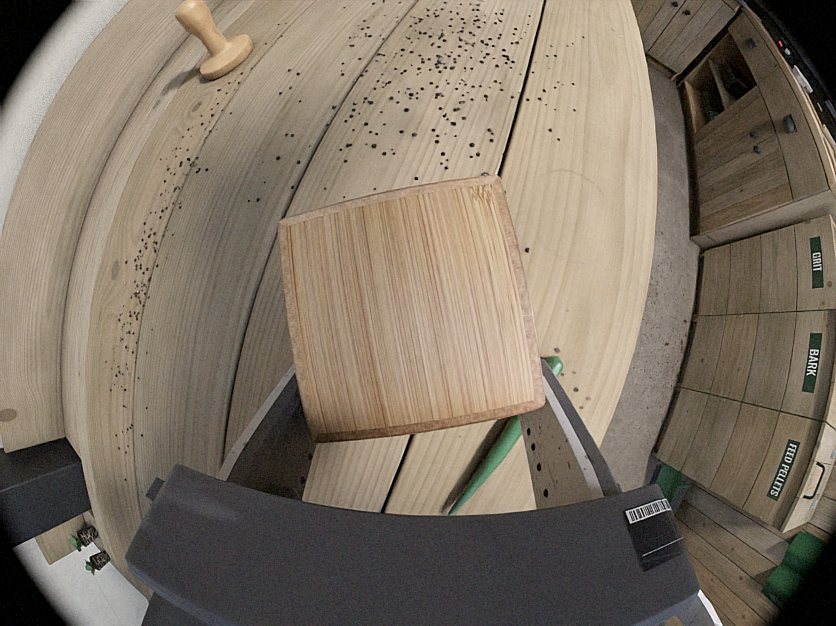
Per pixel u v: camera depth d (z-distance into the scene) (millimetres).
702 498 794
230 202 186
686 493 915
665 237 1010
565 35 177
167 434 184
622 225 170
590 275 171
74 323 199
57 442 183
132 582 187
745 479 427
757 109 417
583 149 173
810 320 325
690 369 908
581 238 172
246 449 54
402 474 173
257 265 182
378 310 75
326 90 185
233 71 194
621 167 171
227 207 186
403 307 75
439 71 179
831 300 238
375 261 76
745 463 457
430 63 182
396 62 183
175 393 184
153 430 185
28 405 131
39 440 142
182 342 185
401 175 179
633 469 984
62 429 194
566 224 173
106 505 191
